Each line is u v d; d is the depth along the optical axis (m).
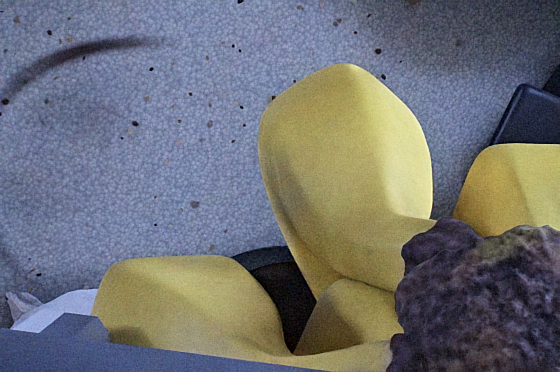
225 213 0.378
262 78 0.365
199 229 0.376
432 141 0.398
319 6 0.364
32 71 0.336
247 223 0.382
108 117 0.350
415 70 0.386
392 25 0.376
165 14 0.346
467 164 0.408
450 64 0.390
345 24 0.370
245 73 0.362
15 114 0.339
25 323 0.123
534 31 0.398
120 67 0.346
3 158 0.342
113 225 0.364
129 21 0.342
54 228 0.357
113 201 0.361
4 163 0.343
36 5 0.330
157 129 0.358
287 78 0.369
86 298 0.338
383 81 0.382
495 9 0.389
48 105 0.342
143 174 0.362
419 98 0.390
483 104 0.401
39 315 0.128
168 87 0.354
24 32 0.331
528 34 0.398
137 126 0.355
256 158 0.375
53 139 0.346
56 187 0.352
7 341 0.068
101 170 0.356
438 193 0.407
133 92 0.351
